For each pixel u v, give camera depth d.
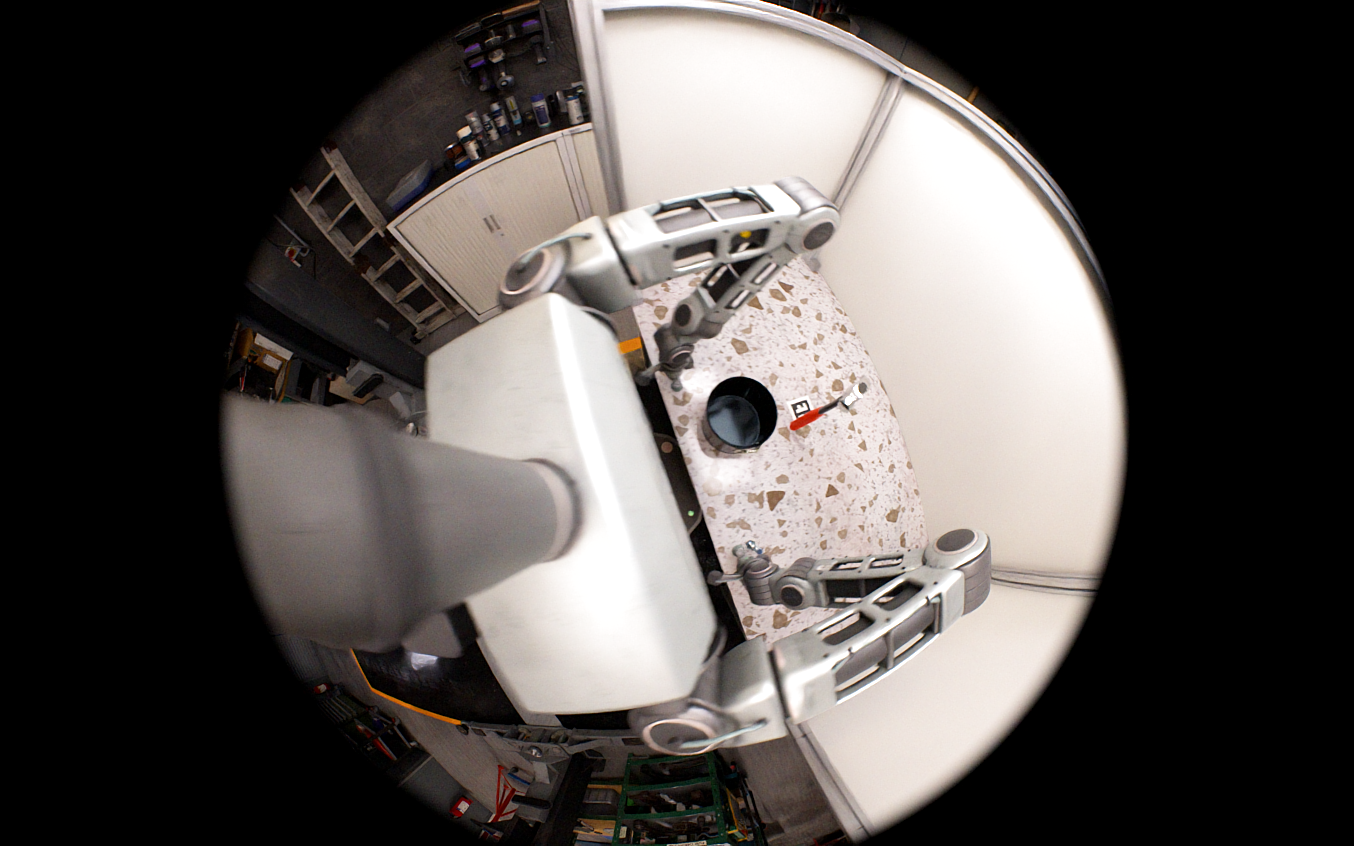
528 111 0.667
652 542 0.170
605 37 0.114
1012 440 0.319
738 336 0.803
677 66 0.200
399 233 0.701
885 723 0.213
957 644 0.271
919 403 0.634
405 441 0.052
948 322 0.444
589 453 0.167
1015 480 0.312
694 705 0.160
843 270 0.753
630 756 0.961
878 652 0.158
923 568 0.203
